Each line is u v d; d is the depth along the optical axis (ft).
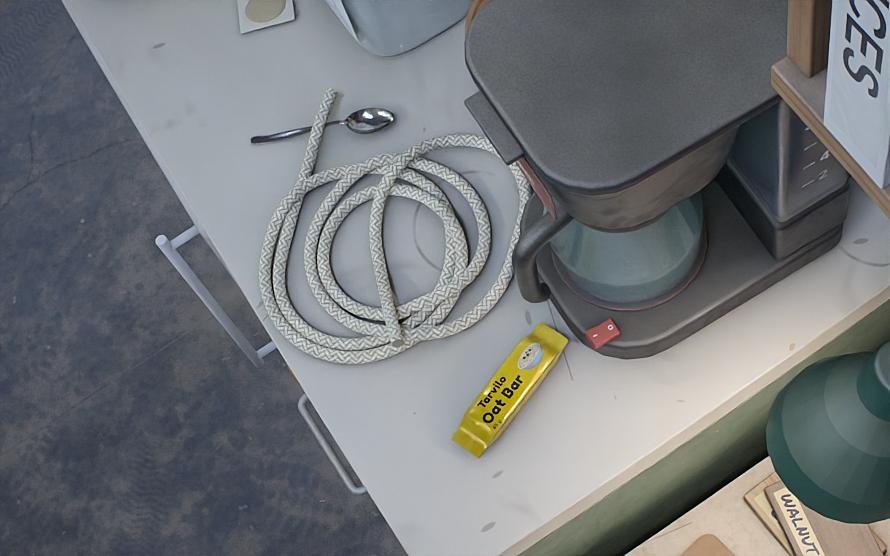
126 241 7.951
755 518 4.289
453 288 4.131
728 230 4.006
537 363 4.000
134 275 7.855
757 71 3.155
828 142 2.333
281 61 4.629
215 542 7.165
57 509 7.377
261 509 7.195
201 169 4.516
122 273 7.873
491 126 3.232
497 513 3.919
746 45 3.186
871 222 4.071
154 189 8.055
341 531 7.082
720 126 3.121
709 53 3.193
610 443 3.944
